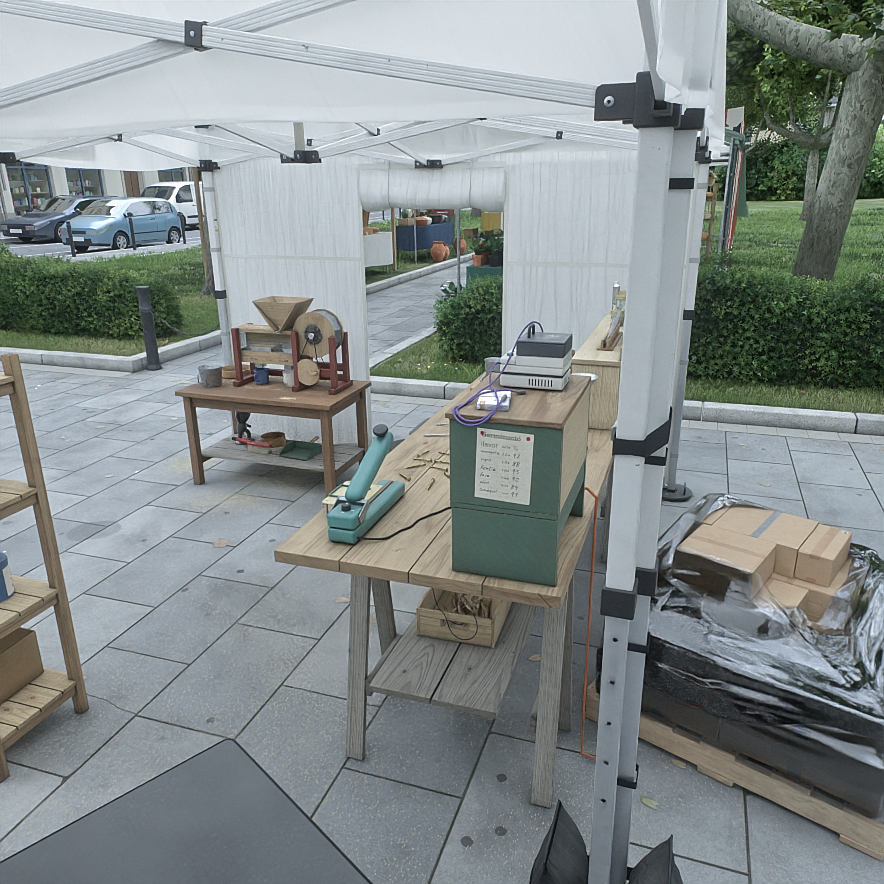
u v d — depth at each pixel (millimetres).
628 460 1207
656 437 1218
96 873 1164
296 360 4338
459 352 7082
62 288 8253
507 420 1637
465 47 1143
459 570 1809
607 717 1379
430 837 2120
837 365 6024
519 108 1145
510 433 1651
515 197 4170
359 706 2366
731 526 2610
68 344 8017
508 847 2086
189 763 1376
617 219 4036
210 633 3085
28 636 2549
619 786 1528
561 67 1110
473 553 1781
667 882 1481
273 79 1261
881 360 5924
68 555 3749
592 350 2905
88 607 3288
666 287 1190
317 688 2742
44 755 2447
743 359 6176
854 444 5185
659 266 1100
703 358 6256
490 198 4189
